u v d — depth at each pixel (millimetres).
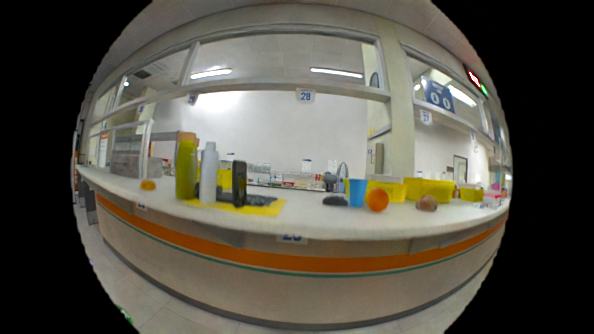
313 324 904
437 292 837
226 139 4450
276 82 1392
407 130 1338
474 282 651
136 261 1007
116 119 3623
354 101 4231
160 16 1015
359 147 4241
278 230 388
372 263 881
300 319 913
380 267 878
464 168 8976
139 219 985
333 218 456
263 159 4393
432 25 935
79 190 1193
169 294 980
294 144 4342
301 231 385
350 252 890
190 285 962
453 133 3996
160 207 410
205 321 833
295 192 952
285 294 916
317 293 904
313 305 906
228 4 1318
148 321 489
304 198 769
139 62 1524
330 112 4276
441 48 1252
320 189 3871
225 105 4446
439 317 581
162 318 638
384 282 876
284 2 1379
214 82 1428
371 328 844
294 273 911
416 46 1296
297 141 4336
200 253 947
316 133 4305
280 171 4370
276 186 3775
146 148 703
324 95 4279
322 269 900
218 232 637
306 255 906
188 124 4527
